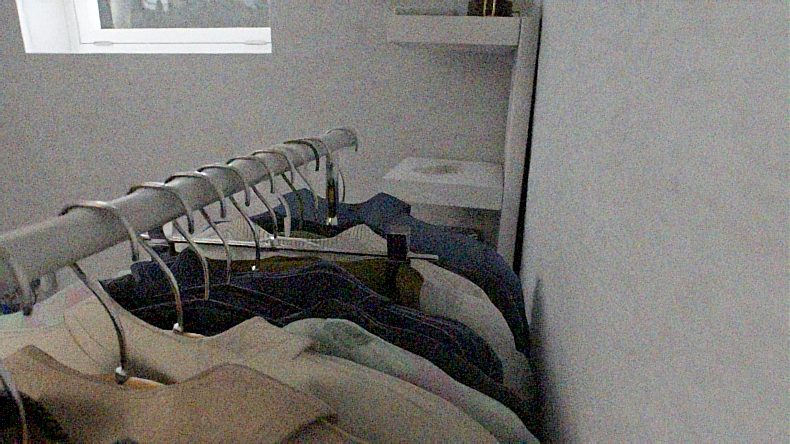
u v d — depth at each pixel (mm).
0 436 297
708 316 152
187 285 472
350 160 1383
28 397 271
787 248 114
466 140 1305
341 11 1280
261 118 1402
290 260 522
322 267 454
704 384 151
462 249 703
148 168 1517
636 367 219
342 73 1322
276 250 513
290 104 1374
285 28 1320
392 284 498
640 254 224
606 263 286
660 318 193
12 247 222
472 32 906
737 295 135
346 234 561
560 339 437
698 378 156
